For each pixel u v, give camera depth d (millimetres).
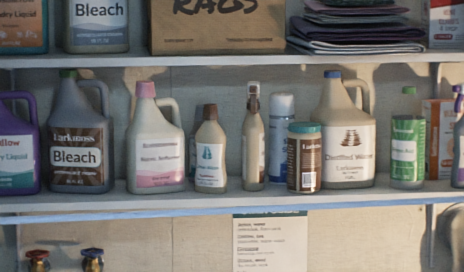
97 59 2783
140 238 3126
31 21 2822
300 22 2925
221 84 3075
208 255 3156
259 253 3168
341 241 3190
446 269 3238
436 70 3119
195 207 3128
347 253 3198
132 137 2886
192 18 2810
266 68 3080
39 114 3036
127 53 2871
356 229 3188
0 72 3006
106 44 2856
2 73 3007
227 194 2916
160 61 2800
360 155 2957
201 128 2911
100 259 3120
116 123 3063
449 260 3234
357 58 2851
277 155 3009
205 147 2905
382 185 3011
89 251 3063
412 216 3199
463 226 3143
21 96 2897
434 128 3045
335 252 3194
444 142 3060
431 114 3036
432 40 2959
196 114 3013
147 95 2888
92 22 2837
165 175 2916
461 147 2956
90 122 2883
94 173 2904
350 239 3192
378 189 2967
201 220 3136
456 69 3137
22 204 2826
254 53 2842
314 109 3023
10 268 3102
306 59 2838
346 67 3103
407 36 2824
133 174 2902
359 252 3201
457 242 3132
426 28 2983
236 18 2821
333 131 2933
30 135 2879
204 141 2902
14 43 2826
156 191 2916
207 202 2876
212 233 3146
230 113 3091
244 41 2834
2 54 2829
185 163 3103
